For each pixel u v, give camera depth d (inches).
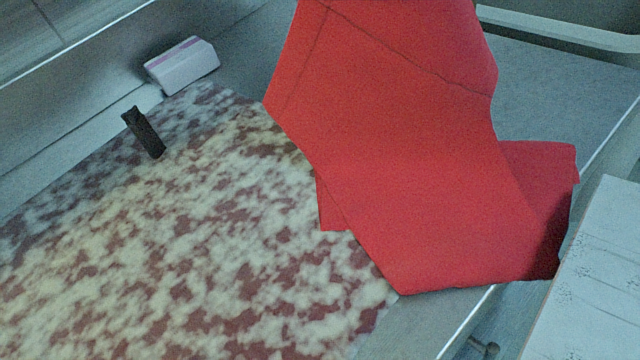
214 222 16.91
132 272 16.18
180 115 22.44
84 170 21.14
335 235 15.18
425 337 12.19
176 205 18.03
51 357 14.53
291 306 13.75
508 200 13.90
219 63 24.64
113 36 23.16
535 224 13.41
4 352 15.10
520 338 44.16
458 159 14.46
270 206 16.79
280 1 28.82
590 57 19.31
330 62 12.82
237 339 13.42
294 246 15.27
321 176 16.69
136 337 14.29
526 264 12.59
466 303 12.56
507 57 19.55
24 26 20.91
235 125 20.78
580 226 11.84
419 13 10.67
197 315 14.32
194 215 17.41
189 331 13.99
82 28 22.72
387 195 15.45
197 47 23.84
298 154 18.39
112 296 15.64
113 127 23.19
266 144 19.32
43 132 22.92
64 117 23.31
